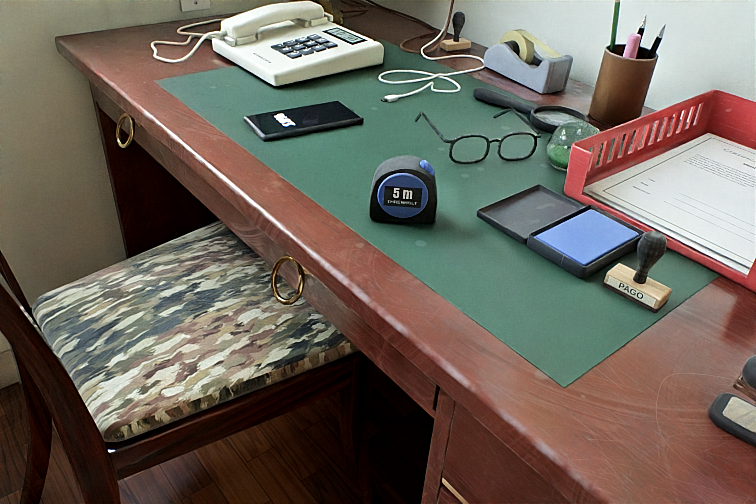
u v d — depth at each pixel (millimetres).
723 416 471
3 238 1283
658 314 578
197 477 1273
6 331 606
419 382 620
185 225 1464
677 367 523
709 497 422
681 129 890
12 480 1244
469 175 781
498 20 1222
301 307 1003
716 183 782
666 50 989
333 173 765
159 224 1418
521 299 584
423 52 1165
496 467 565
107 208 1397
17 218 1282
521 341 537
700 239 670
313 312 997
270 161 781
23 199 1271
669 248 671
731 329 567
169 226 1437
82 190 1341
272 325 959
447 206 716
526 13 1167
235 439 1355
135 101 911
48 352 656
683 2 945
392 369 652
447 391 518
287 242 660
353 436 1070
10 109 1177
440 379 520
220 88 970
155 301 978
